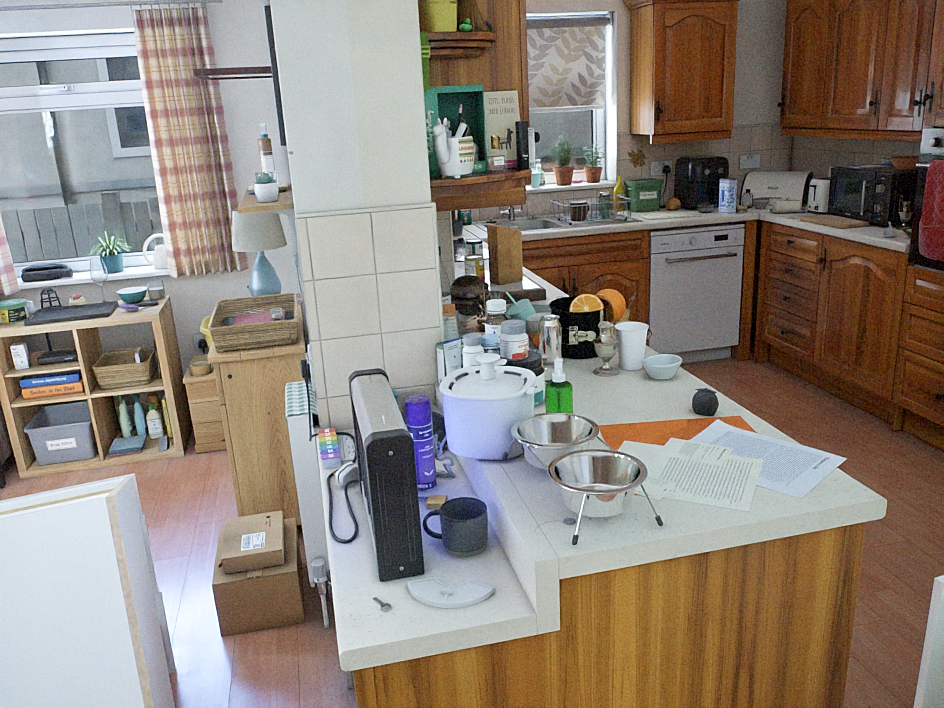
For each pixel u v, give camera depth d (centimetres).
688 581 134.5
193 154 389.7
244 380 284.0
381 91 181.9
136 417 405.6
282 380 287.2
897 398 365.8
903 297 354.9
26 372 364.9
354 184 186.6
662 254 450.7
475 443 158.7
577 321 214.7
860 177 398.1
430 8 188.3
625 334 203.8
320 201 186.0
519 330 182.2
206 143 393.1
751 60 491.7
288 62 175.7
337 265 190.5
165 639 237.1
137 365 378.0
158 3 366.6
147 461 387.7
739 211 464.3
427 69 189.9
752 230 459.3
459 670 129.1
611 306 222.8
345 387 199.9
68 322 360.7
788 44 454.7
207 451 394.1
